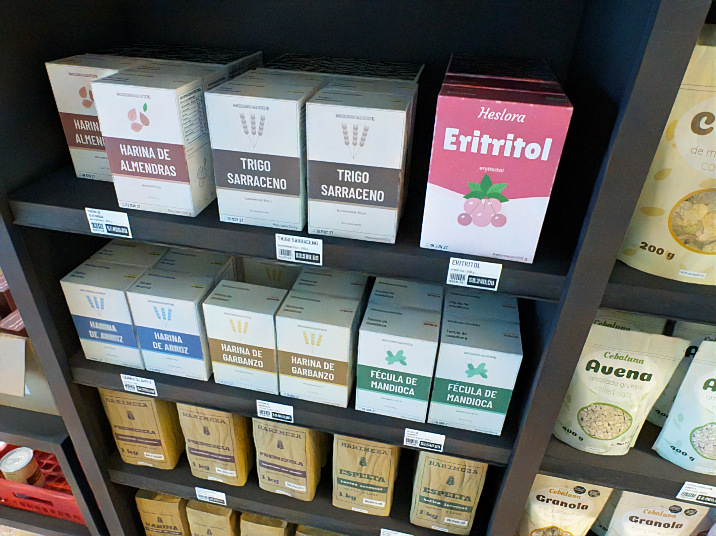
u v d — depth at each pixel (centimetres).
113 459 105.5
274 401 82.9
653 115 46.9
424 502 91.4
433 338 71.9
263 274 90.8
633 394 71.1
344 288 81.7
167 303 78.3
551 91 57.3
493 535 85.9
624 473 74.2
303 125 60.7
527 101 52.8
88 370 87.6
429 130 90.6
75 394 90.9
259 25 87.1
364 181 60.6
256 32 87.8
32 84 73.7
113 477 105.0
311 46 87.1
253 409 84.0
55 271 83.4
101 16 85.5
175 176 65.8
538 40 79.6
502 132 54.2
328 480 103.2
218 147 62.2
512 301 80.5
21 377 97.4
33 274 77.5
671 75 44.9
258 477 103.2
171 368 86.2
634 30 51.3
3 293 111.4
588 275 56.8
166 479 102.0
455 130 55.3
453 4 79.4
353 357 81.5
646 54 44.5
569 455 76.1
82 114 72.4
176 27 90.2
